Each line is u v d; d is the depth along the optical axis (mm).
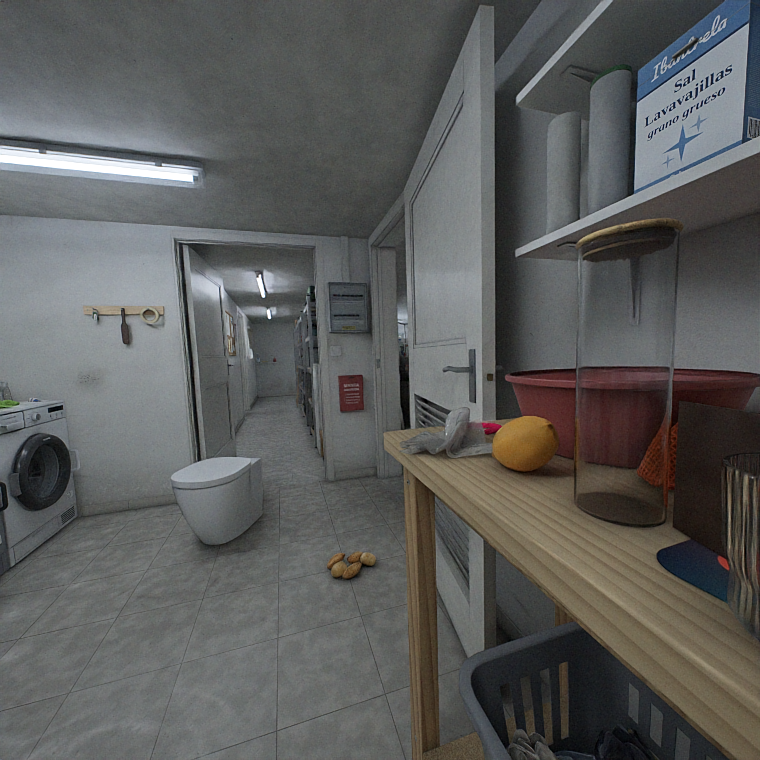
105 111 1269
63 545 1972
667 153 475
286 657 1181
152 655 1209
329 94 1226
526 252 708
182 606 1445
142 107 1256
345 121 1370
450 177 1127
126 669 1157
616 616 226
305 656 1182
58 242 2184
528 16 965
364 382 2853
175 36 987
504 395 1181
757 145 364
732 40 403
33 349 2190
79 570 1725
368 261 2782
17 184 1753
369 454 2917
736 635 195
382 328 2748
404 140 1506
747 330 557
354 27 979
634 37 564
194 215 2202
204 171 1668
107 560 1805
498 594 1288
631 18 531
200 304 2753
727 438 256
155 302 2367
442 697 1025
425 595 709
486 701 668
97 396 2311
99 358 2297
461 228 1054
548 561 283
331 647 1215
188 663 1171
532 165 991
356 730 943
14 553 1774
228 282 4134
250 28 971
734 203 494
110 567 1741
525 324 1059
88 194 1882
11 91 1162
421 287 1558
